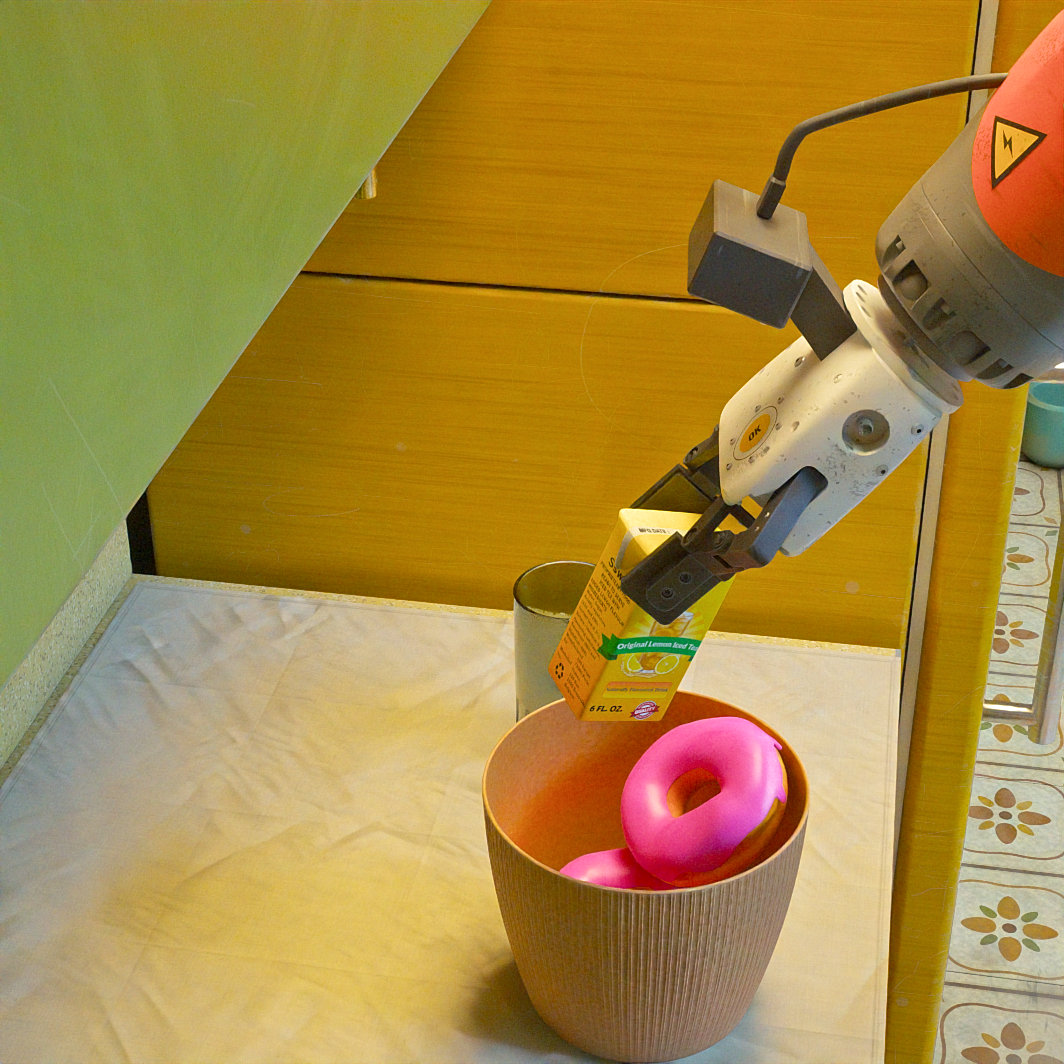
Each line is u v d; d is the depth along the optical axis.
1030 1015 2.370
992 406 1.355
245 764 1.332
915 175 1.280
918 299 0.831
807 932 1.188
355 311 1.409
